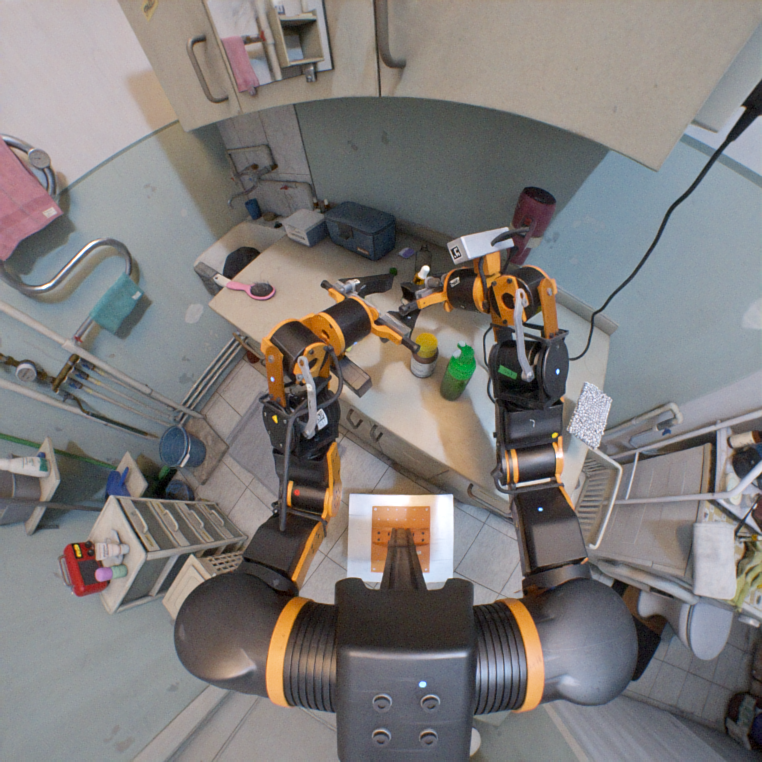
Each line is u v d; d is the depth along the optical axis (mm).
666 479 582
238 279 746
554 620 127
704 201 211
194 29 135
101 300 619
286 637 127
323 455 317
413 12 96
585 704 75
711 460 431
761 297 218
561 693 85
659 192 261
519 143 368
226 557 842
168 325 1038
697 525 355
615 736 326
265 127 603
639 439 803
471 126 389
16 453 465
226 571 755
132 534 543
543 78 104
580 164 328
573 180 365
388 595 193
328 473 320
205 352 1351
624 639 97
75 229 449
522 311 232
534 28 77
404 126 461
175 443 1258
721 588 243
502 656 113
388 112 440
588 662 94
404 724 79
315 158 674
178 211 774
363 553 762
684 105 63
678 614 556
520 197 408
